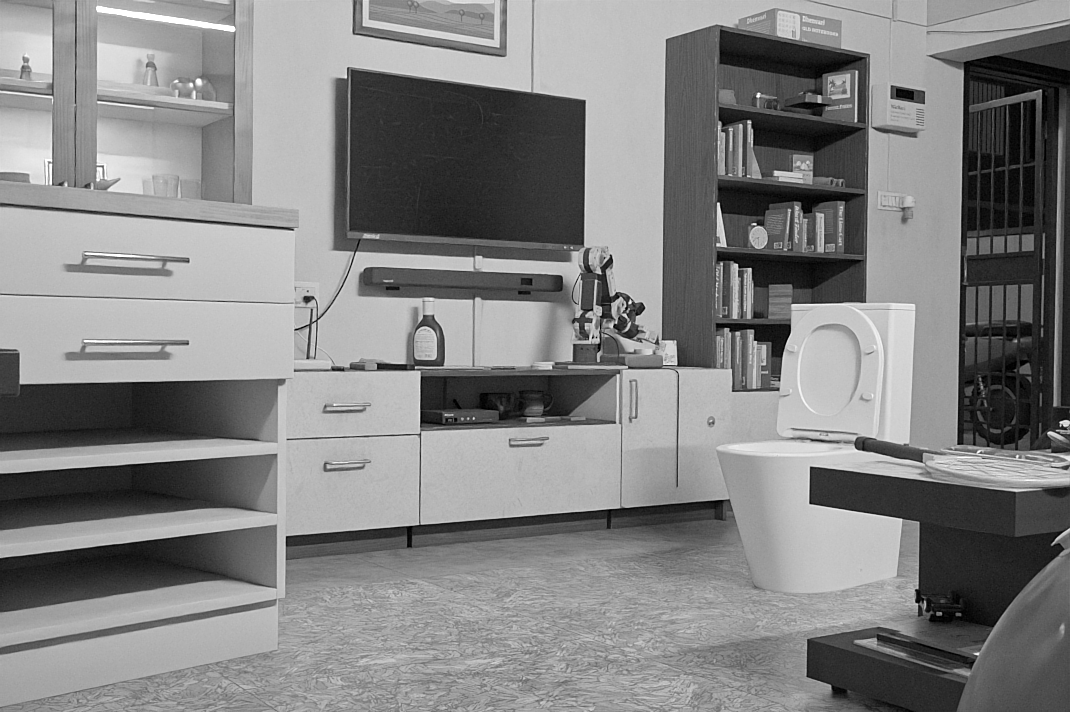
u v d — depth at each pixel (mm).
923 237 5889
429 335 4320
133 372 2380
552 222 4611
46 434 2807
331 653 2667
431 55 4432
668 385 4476
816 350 3609
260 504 2696
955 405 6043
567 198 4646
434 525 4037
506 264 4622
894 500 2258
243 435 2738
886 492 2273
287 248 2630
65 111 3370
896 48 5759
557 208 4622
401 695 2362
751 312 4945
